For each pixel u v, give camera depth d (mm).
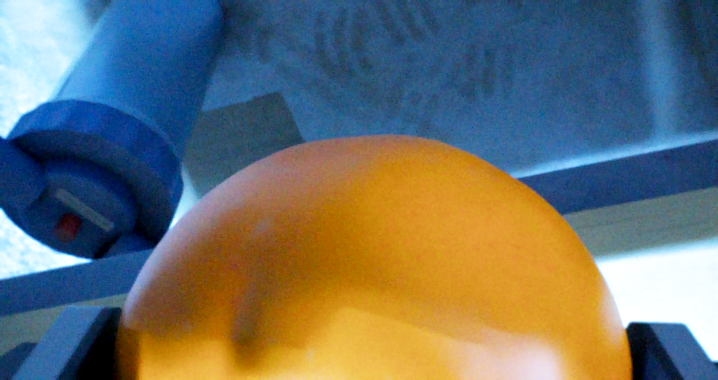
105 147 554
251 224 91
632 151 880
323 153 98
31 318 269
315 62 833
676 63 807
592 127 863
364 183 91
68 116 556
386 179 91
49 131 549
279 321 84
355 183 91
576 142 877
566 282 93
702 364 102
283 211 90
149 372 96
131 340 99
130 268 303
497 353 86
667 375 100
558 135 873
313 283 84
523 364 87
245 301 87
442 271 86
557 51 806
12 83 1128
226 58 837
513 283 89
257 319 85
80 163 559
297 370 84
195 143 914
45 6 813
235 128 896
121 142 556
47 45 843
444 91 845
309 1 788
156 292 96
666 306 221
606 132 866
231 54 834
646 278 214
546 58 812
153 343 95
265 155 918
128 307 103
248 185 97
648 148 876
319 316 84
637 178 255
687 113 844
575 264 96
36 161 555
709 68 808
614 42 796
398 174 92
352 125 882
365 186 90
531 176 271
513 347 86
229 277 90
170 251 97
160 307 94
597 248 215
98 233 578
